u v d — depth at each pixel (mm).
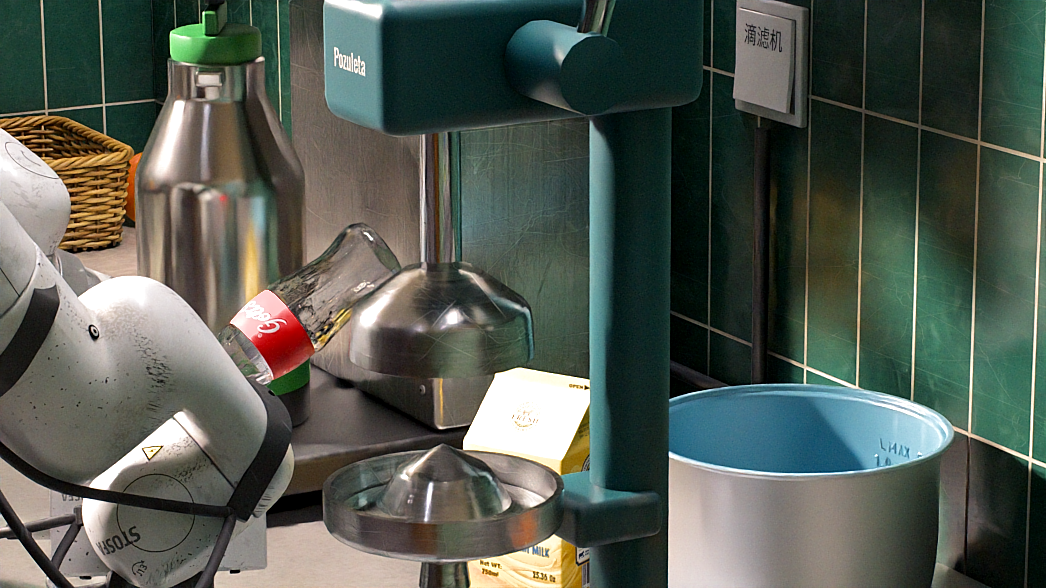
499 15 1498
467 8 1490
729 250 2268
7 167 1747
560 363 2284
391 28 1473
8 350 1552
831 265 2151
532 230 2247
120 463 1665
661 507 1626
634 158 1579
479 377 2252
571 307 2278
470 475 1569
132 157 3100
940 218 2030
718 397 2054
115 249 3006
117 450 1614
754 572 1901
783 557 1894
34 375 1567
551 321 2272
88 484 1767
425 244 1548
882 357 2110
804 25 2134
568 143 2246
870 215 2101
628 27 1536
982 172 1983
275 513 2195
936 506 1951
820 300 2169
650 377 1611
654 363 1611
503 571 2015
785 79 2151
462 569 1591
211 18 2190
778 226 2205
